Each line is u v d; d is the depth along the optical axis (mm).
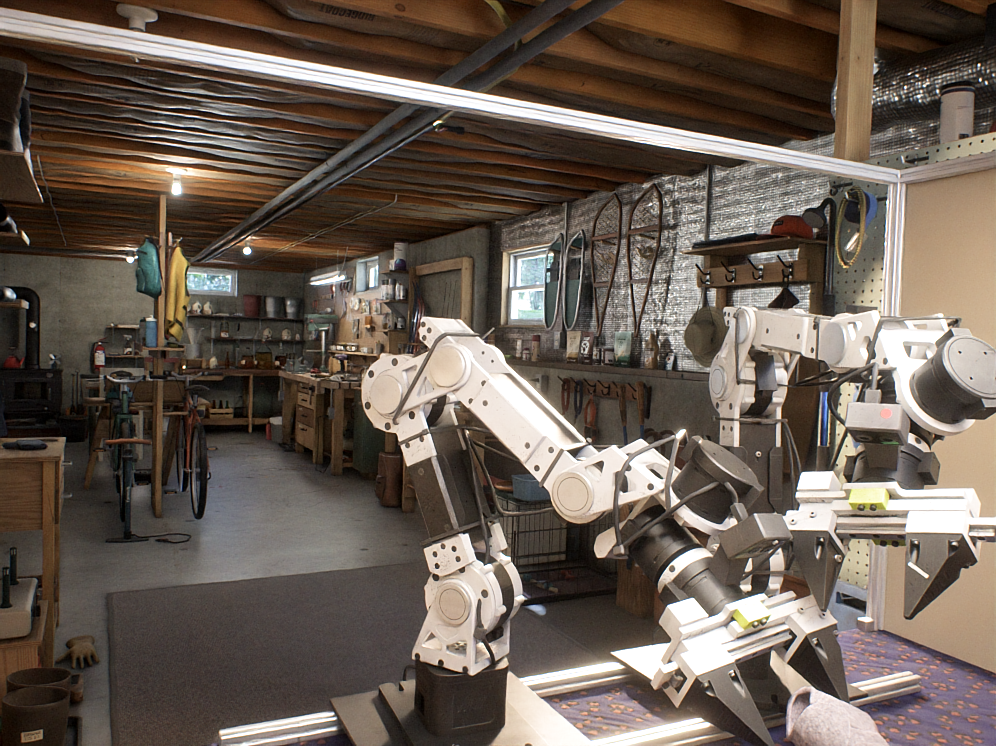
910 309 1248
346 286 9435
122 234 7920
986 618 1132
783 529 668
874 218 1919
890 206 1259
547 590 4285
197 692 2945
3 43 2683
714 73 2850
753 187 3876
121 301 10551
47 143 4177
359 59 2919
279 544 5107
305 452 9204
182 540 5122
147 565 4547
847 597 1901
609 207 4960
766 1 2202
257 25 2462
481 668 825
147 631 3527
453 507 825
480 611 806
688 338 3937
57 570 3544
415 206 5731
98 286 10417
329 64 2870
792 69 2688
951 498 637
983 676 1106
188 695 2918
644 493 714
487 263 6461
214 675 3097
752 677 985
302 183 4620
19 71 2554
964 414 655
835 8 2226
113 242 8827
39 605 2752
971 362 653
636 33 2520
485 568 814
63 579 4237
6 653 2594
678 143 1059
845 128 2002
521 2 2233
